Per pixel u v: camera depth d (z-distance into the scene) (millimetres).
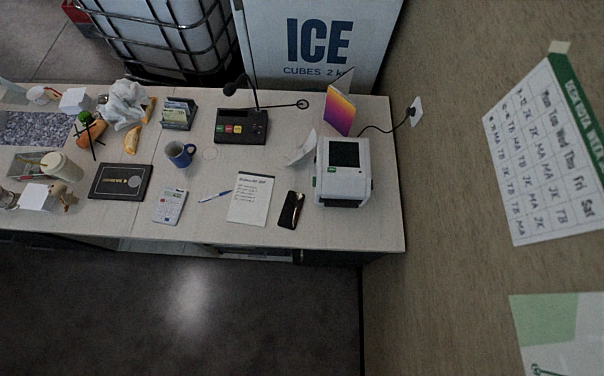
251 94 1245
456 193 698
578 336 359
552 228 413
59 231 965
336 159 944
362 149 964
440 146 795
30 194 960
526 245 464
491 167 567
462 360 622
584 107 370
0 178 1046
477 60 628
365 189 925
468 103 660
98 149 1111
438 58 823
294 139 1150
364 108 1227
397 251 970
